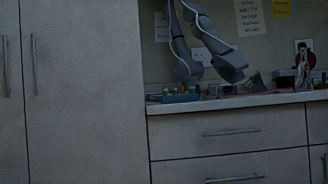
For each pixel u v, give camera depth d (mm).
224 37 2598
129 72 2000
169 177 1973
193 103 1983
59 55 1986
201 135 1964
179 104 1978
